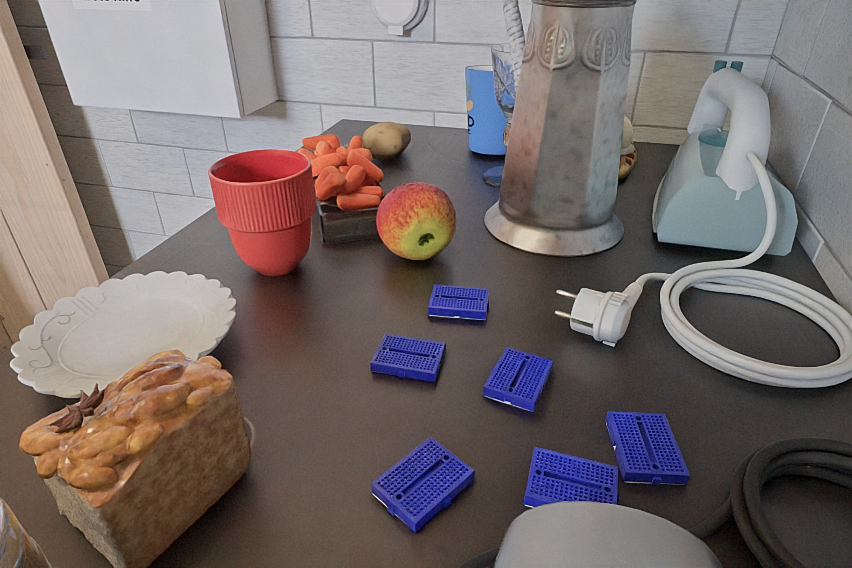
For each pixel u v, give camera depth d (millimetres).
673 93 778
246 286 485
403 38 841
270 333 427
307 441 335
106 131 1094
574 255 526
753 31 715
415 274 501
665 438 324
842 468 303
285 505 297
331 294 473
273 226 449
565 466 309
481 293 458
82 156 1145
